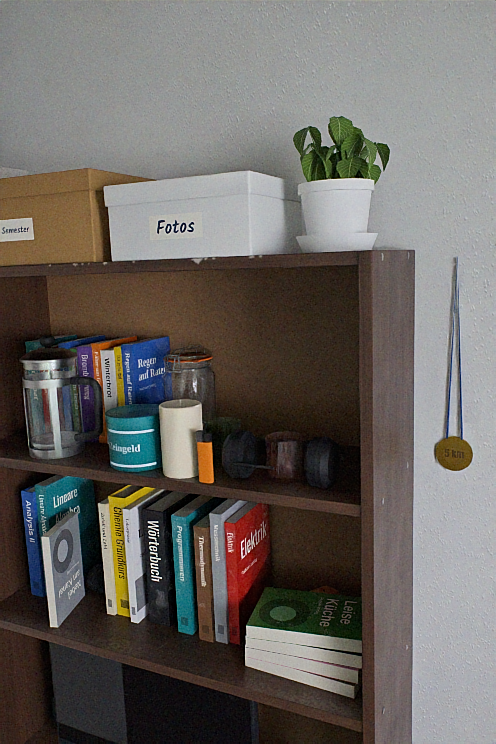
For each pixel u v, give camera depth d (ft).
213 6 3.726
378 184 3.490
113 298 4.311
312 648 3.270
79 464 3.599
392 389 3.056
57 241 3.378
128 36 4.000
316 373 3.766
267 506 3.959
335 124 2.961
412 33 3.288
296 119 3.627
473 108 3.224
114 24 4.029
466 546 3.618
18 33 4.361
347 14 3.410
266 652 3.385
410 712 3.831
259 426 3.992
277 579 4.125
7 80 4.470
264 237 3.014
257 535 3.839
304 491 3.043
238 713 3.654
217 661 3.533
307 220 3.034
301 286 3.714
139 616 3.952
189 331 4.096
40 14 4.257
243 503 3.820
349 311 3.615
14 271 3.501
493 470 3.483
